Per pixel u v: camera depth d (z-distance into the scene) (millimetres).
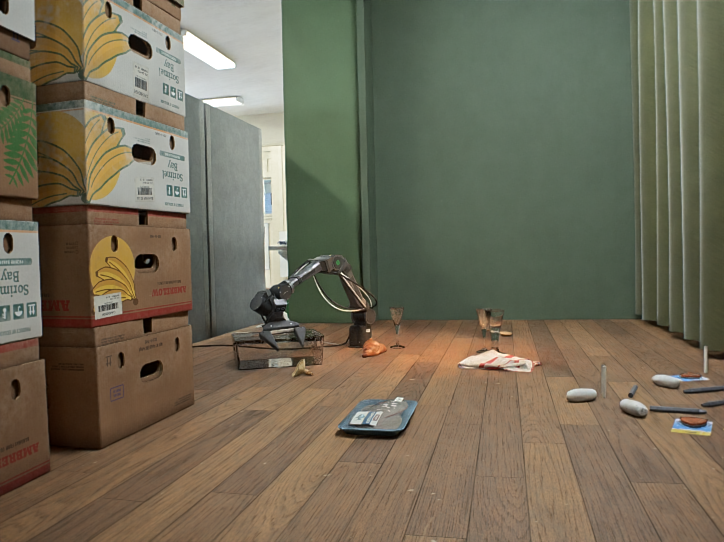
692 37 2231
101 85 1279
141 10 1425
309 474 1092
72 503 973
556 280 3318
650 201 2901
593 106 3244
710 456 1114
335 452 1211
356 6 3293
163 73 1500
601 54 3225
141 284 1400
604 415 1418
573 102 3265
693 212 2261
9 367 1031
